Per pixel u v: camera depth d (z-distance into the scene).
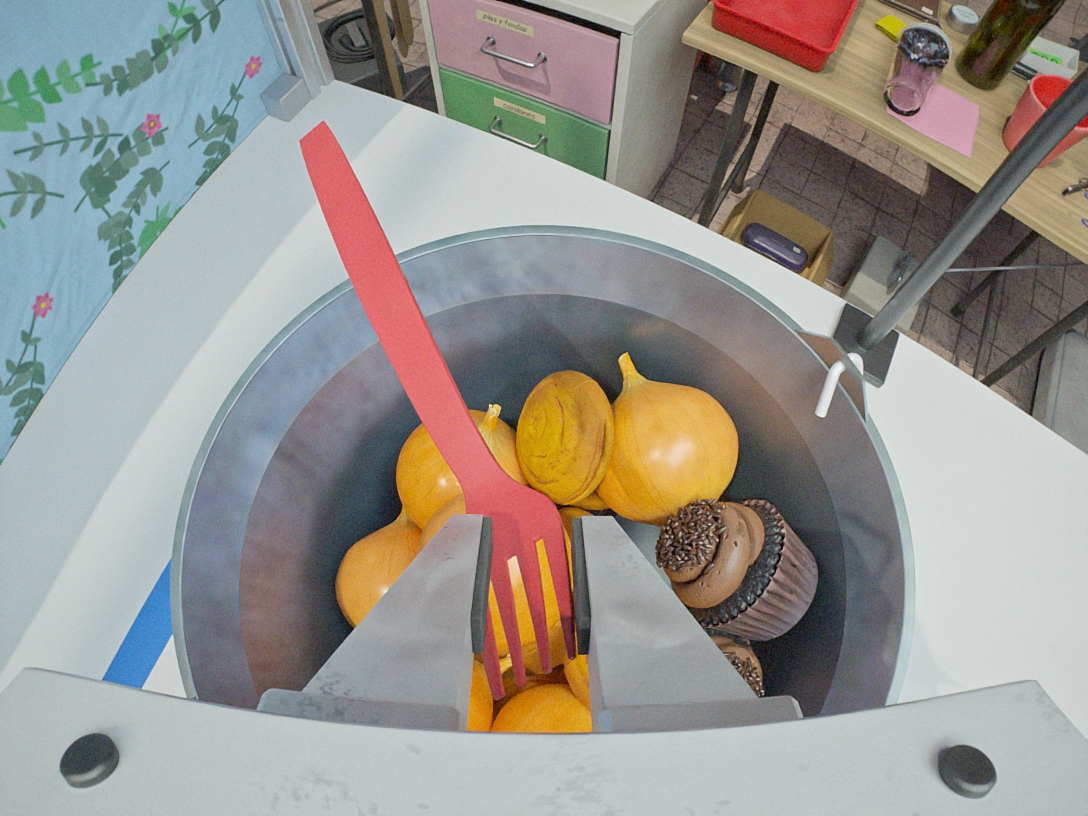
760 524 0.294
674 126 1.380
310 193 0.610
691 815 0.052
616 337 0.356
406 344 0.172
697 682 0.092
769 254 1.438
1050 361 1.314
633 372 0.349
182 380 0.541
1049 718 0.057
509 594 0.137
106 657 0.453
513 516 0.151
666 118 1.275
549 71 0.992
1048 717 0.057
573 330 0.359
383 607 0.108
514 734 0.062
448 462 0.162
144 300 0.572
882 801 0.051
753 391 0.323
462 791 0.055
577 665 0.309
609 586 0.115
